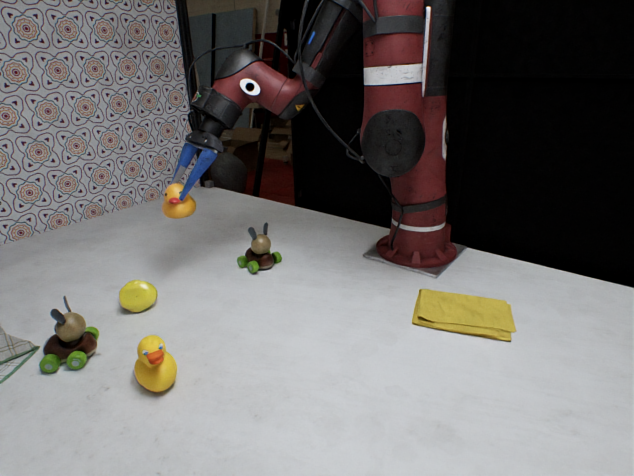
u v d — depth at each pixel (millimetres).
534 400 598
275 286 933
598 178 2296
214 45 8885
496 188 2587
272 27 8040
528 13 2161
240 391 633
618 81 2086
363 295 887
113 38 1311
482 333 735
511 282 921
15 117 1152
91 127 1326
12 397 627
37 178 1236
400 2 642
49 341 690
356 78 2750
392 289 907
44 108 1205
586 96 2178
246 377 661
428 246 992
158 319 821
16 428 571
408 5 646
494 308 811
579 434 539
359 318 807
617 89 2101
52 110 1223
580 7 2045
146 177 1526
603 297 851
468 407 591
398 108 706
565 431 545
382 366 677
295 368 679
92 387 646
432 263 977
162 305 869
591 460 503
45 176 1252
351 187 3084
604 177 2280
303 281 951
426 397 611
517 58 2266
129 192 1487
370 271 988
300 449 534
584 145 2269
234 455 527
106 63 1314
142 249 1143
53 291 935
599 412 572
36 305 879
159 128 1520
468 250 1083
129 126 1427
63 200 1311
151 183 1548
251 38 8219
